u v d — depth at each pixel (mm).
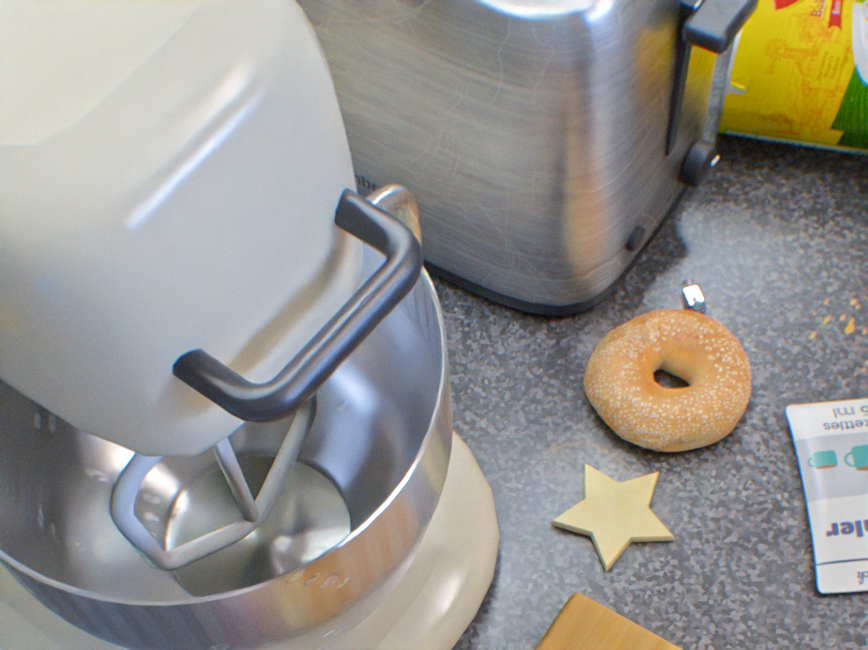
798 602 612
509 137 573
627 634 596
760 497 636
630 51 541
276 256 345
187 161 308
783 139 701
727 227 704
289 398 333
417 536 480
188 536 597
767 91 674
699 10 549
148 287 315
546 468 652
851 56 656
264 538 594
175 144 306
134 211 304
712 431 633
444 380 451
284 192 333
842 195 707
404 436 569
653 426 631
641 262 699
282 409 334
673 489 641
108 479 582
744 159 722
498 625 618
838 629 605
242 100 314
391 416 574
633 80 555
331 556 429
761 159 721
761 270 691
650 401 632
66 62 308
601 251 641
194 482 605
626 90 556
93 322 319
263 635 459
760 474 641
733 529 630
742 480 641
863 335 670
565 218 610
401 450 571
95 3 315
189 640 454
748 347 672
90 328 321
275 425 602
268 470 609
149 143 304
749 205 709
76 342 327
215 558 591
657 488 642
